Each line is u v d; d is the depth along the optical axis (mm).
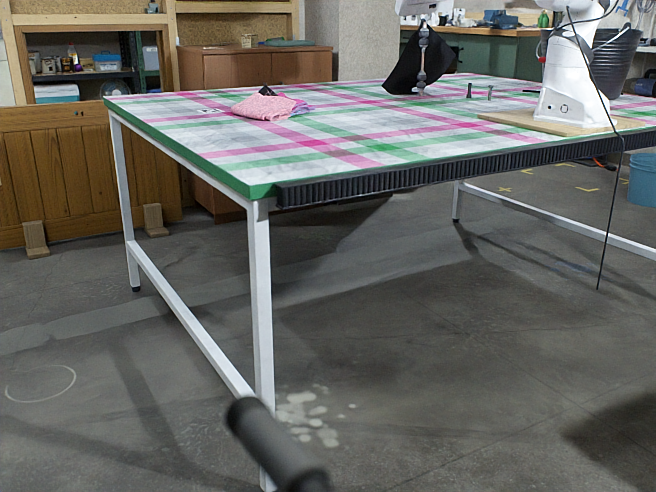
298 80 3035
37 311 2239
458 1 5447
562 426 1639
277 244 2874
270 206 1144
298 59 2999
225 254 2756
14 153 2647
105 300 2324
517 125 1633
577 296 2372
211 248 2824
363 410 1700
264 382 1272
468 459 1518
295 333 2097
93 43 5071
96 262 2665
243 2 3207
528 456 1529
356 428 1628
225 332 2101
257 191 1109
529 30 4171
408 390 1789
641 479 1456
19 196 2713
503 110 1889
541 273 2575
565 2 1527
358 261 2687
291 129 1588
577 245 2877
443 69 2241
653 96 4021
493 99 2110
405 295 2374
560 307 2285
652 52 3691
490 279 2516
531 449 1553
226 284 2455
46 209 2787
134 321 2171
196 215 3264
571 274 2566
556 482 1446
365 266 2636
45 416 1670
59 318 2190
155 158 2960
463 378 1848
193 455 1528
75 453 1533
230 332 2101
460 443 1573
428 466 1494
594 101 1573
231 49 2836
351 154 1325
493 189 3748
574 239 2951
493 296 2369
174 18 3052
